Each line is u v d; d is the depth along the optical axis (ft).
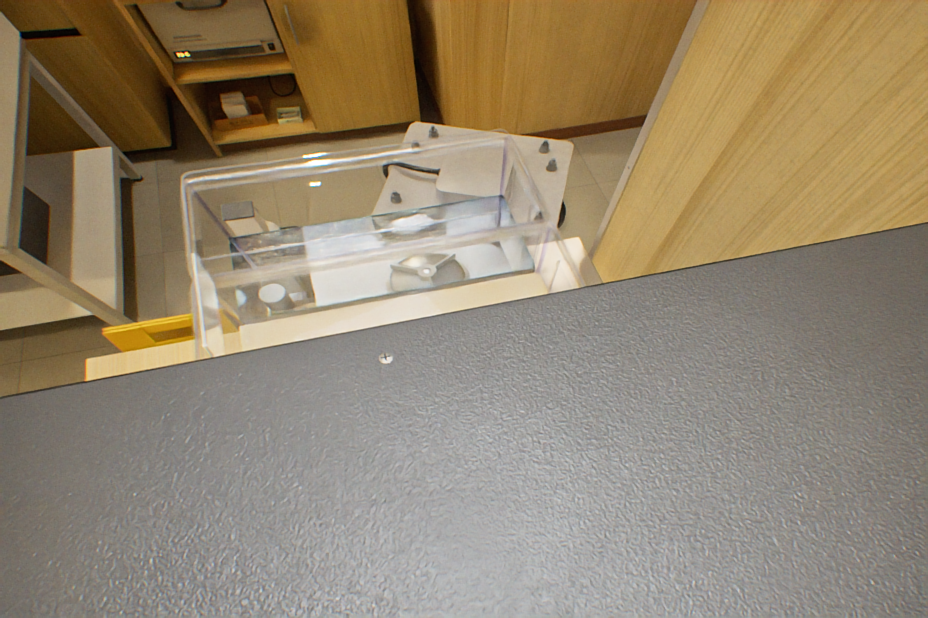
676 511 0.704
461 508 0.700
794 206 2.048
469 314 0.846
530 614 0.644
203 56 7.149
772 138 2.062
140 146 7.951
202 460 0.725
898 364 0.818
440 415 0.762
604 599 0.653
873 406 0.784
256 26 6.907
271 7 6.458
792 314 0.858
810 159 1.923
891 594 0.666
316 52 7.033
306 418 0.756
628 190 3.252
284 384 0.781
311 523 0.688
